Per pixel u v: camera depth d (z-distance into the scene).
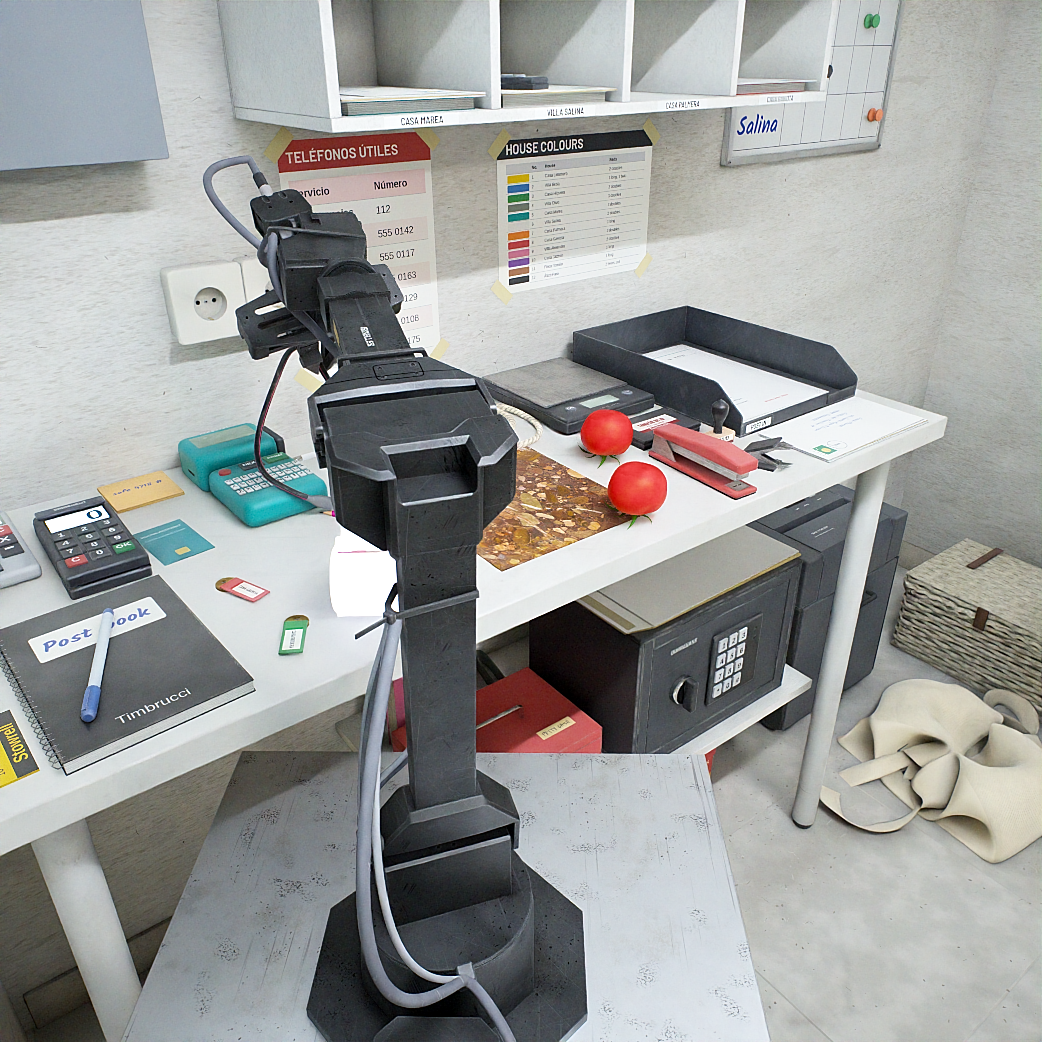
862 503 1.288
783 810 1.641
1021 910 1.450
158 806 1.274
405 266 1.186
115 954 0.752
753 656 1.382
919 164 1.818
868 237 1.806
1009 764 1.607
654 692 1.260
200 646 0.749
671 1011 0.645
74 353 0.978
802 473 1.069
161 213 0.978
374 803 0.454
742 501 1.005
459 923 0.617
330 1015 0.634
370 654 0.757
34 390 0.968
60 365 0.974
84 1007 1.313
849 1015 1.295
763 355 1.408
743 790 1.686
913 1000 1.315
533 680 1.378
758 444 1.085
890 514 1.778
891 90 1.672
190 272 0.986
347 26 1.017
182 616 0.788
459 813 0.575
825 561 1.653
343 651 0.761
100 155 0.855
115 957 0.753
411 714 0.517
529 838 0.786
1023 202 1.898
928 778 1.635
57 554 0.859
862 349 1.952
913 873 1.515
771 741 1.803
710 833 0.789
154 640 0.757
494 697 1.342
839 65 1.542
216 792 1.328
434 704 0.519
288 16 0.816
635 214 1.399
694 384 1.202
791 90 1.186
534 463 1.096
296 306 0.638
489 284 1.281
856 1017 1.292
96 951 0.737
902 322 2.011
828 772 1.726
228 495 0.967
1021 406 2.026
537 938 0.688
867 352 1.969
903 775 1.709
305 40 0.803
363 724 0.503
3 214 0.889
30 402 0.970
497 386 1.277
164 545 0.923
